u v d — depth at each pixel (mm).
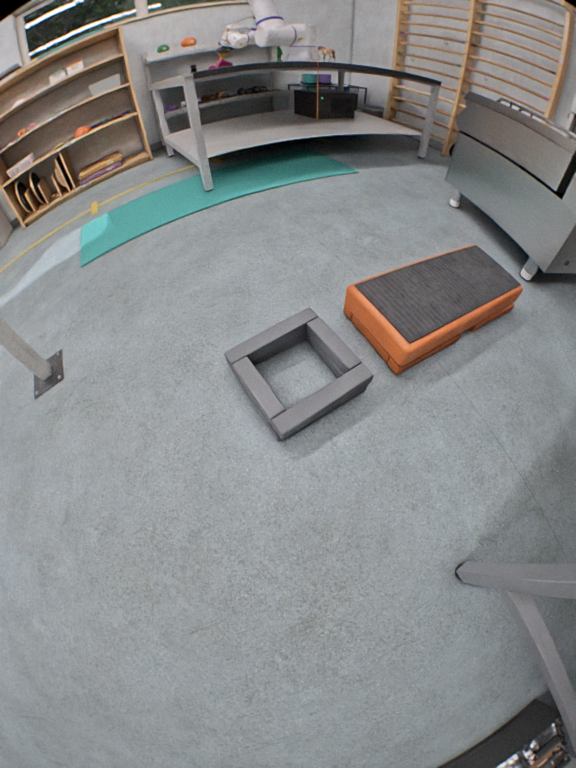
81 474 771
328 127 1526
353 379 781
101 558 668
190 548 696
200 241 1214
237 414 852
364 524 721
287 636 601
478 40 661
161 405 866
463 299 849
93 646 545
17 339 724
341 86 1787
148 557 680
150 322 1009
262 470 784
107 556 672
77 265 1225
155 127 1851
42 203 1709
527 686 447
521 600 424
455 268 917
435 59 1097
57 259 1286
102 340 984
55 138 1297
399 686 522
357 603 636
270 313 1007
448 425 830
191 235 1243
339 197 1383
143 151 1955
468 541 687
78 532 695
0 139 855
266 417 773
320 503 747
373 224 1260
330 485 766
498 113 691
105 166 1709
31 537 671
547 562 631
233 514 736
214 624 611
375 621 613
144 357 943
